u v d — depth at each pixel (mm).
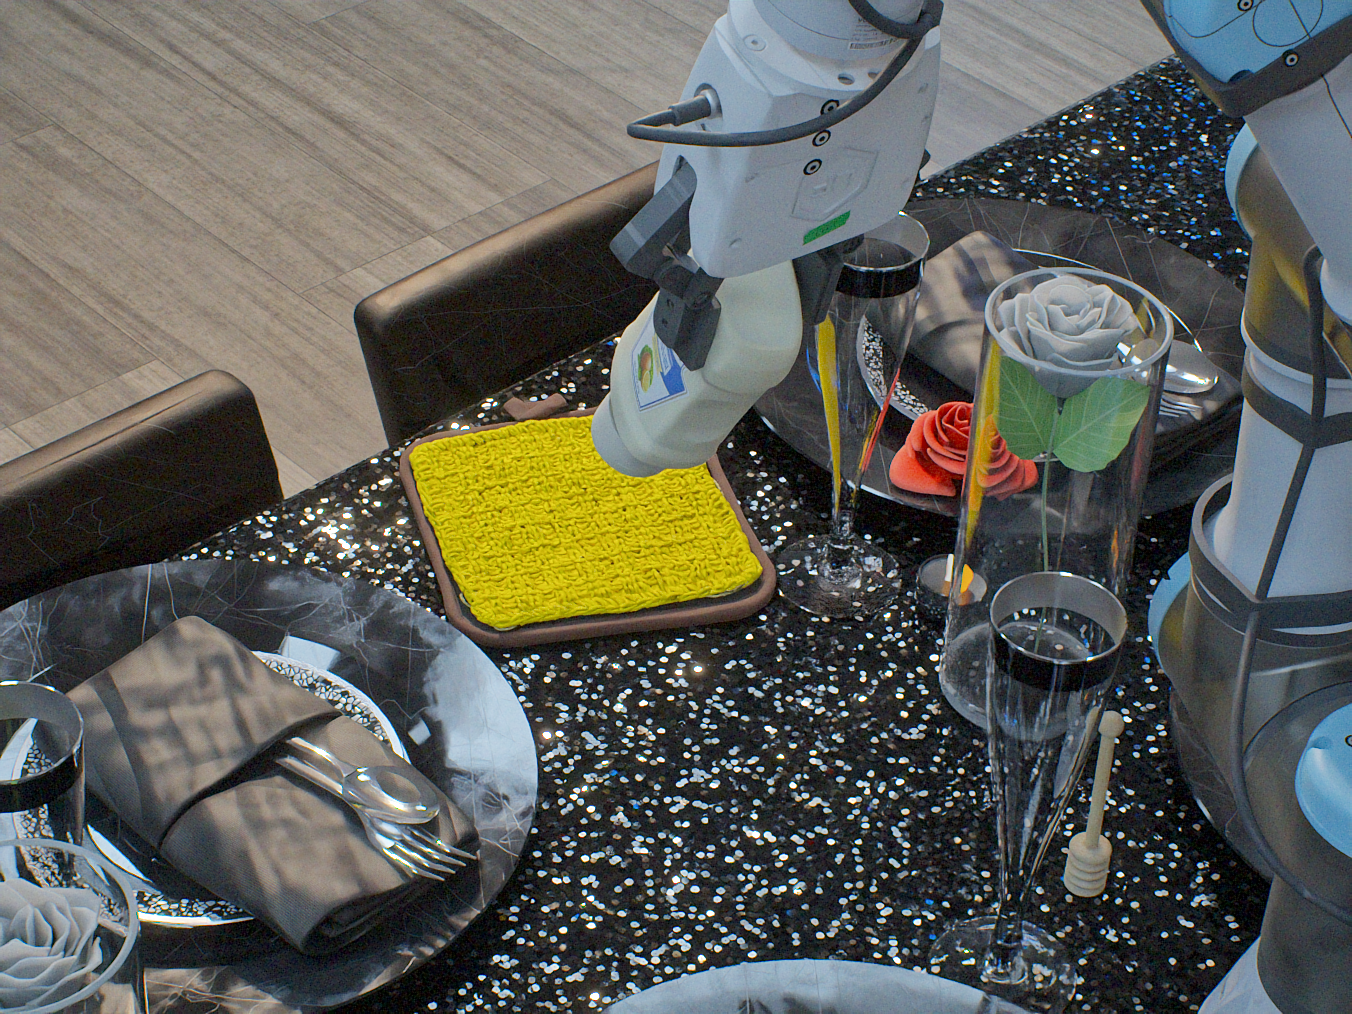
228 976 1324
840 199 1135
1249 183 1161
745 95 1069
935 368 1715
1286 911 1221
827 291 1208
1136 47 3578
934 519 1632
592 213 1788
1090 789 1465
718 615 1549
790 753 1477
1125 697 1522
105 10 3547
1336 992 1214
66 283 3086
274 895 1329
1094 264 1816
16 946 1041
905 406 1681
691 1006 1317
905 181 1157
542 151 3332
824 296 1210
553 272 1763
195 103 3384
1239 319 1767
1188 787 1469
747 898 1398
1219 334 1758
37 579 1559
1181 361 1689
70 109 3363
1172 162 1943
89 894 1078
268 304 3070
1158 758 1485
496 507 1605
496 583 1556
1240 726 1204
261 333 3029
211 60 3463
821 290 1207
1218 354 1743
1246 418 1217
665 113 1073
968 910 1397
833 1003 1323
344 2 3586
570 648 1534
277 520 1606
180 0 3574
